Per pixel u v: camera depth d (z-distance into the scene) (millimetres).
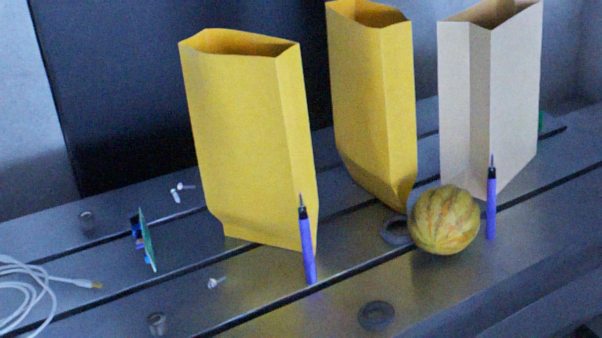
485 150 960
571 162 1101
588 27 1943
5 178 1121
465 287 820
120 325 729
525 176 1057
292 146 774
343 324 753
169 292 782
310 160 821
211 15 1243
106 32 1133
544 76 1938
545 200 999
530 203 990
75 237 863
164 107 1244
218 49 803
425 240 833
